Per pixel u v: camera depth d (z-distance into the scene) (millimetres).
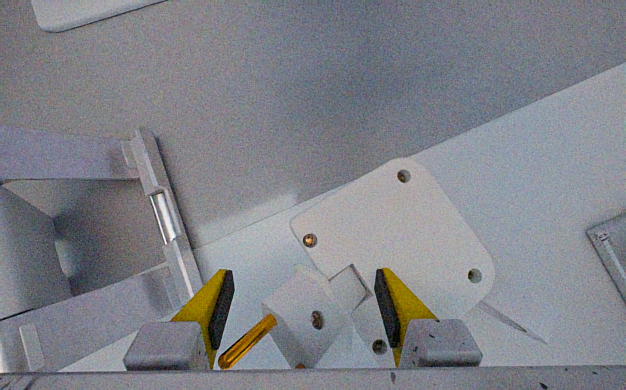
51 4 231
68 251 212
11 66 232
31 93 229
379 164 219
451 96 225
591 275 208
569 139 222
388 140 221
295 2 238
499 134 223
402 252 120
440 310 117
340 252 118
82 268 210
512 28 233
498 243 212
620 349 202
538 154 221
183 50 233
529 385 59
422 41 232
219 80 229
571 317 205
